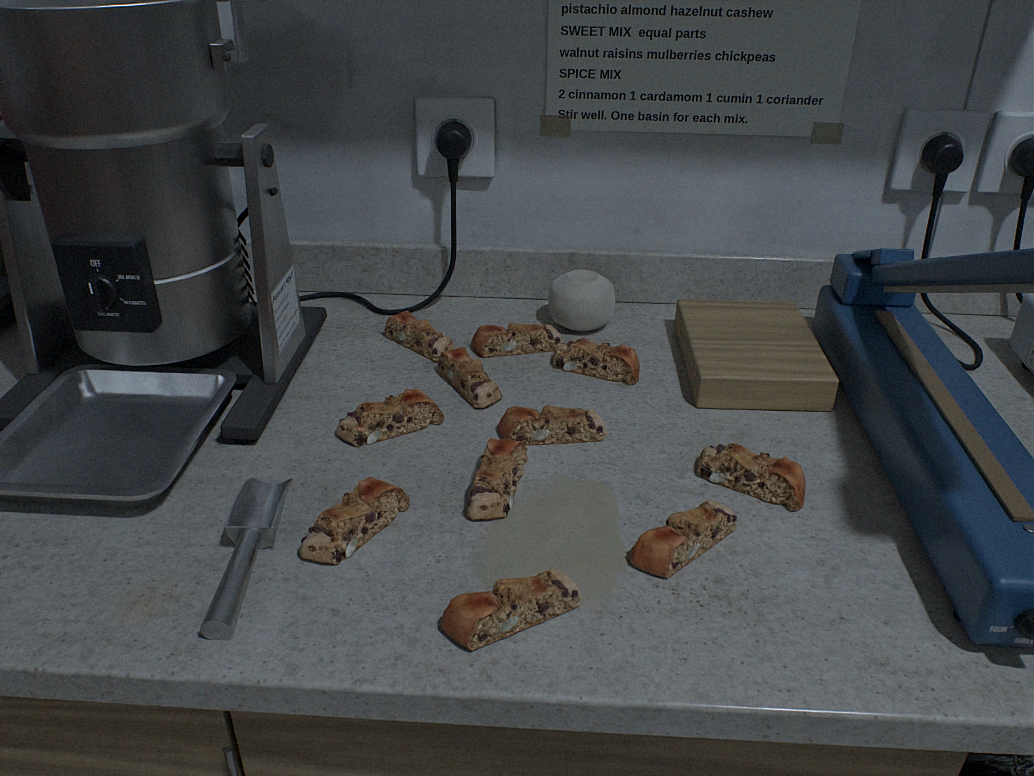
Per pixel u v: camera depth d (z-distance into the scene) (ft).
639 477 2.343
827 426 2.570
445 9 2.859
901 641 1.846
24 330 2.582
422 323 2.952
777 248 3.201
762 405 2.630
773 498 2.238
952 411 2.232
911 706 1.700
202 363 2.711
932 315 3.232
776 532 2.152
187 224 2.368
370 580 1.992
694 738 1.844
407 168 3.134
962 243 3.146
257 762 1.974
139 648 1.809
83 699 1.797
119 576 1.994
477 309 3.235
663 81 2.922
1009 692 1.731
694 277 3.227
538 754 1.900
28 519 2.165
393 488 2.155
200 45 2.211
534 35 2.883
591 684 1.742
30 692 1.797
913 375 2.419
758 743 1.840
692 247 3.219
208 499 2.242
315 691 1.740
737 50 2.859
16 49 2.044
